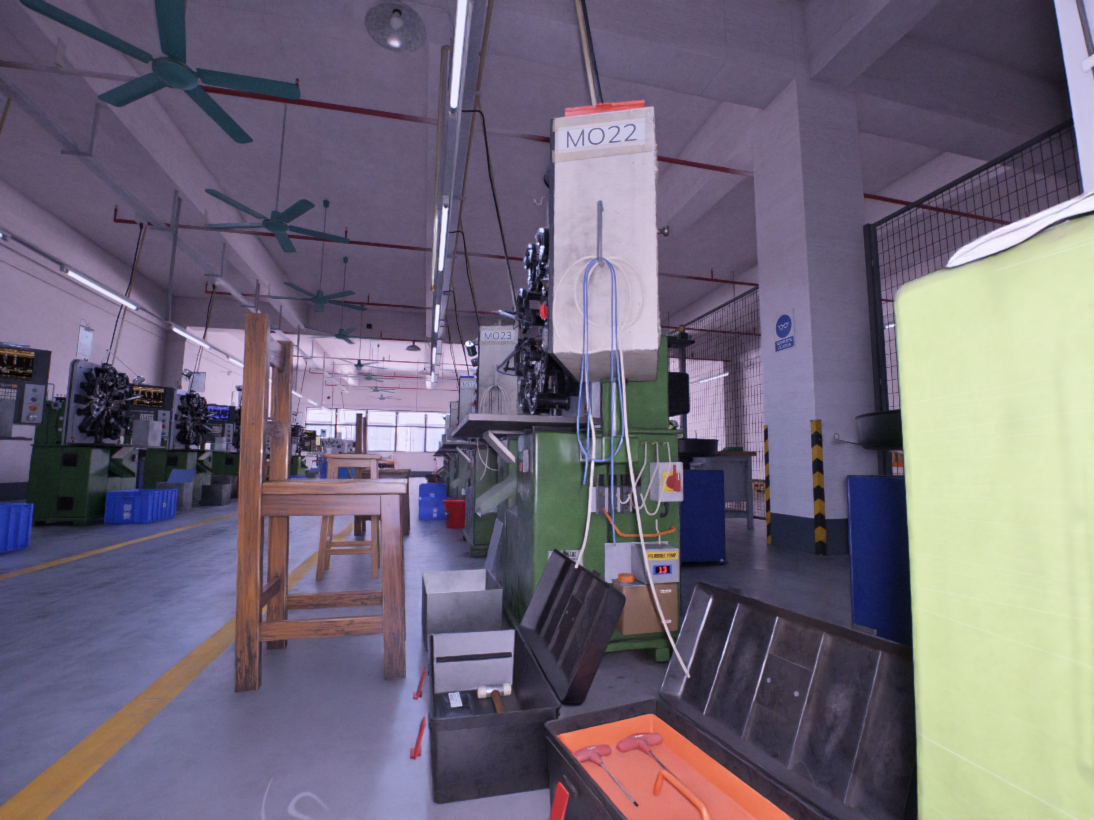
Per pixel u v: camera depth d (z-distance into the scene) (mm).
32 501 4655
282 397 1807
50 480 4708
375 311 12916
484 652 1459
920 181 6421
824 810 688
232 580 2716
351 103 5421
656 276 1175
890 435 1556
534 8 3528
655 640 1670
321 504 1509
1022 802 213
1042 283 215
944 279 260
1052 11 4088
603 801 739
